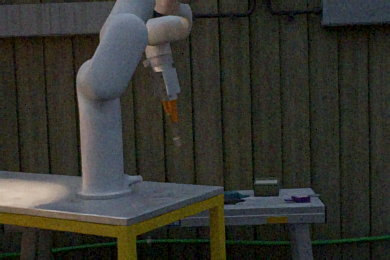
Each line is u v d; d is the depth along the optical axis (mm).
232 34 2519
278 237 2581
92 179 1649
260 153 2561
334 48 2514
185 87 2535
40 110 2551
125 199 1625
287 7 2509
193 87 2542
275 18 2509
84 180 1666
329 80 2527
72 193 1724
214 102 2538
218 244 1735
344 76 2531
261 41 2523
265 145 2556
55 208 1551
